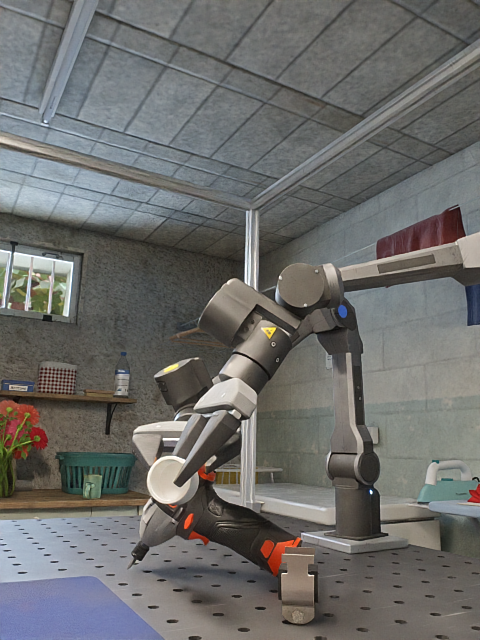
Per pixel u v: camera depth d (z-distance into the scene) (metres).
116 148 2.348
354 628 0.516
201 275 3.611
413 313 2.413
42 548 0.858
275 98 1.981
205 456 0.552
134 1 1.546
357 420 0.986
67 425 3.011
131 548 0.880
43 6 1.568
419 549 0.923
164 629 0.502
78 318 3.152
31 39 1.702
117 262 3.337
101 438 3.087
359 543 0.893
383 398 2.510
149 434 0.698
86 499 2.448
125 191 2.757
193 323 3.517
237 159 2.420
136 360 3.279
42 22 1.630
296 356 3.167
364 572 0.749
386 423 2.467
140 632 0.484
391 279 0.656
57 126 2.188
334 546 0.907
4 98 2.008
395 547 0.923
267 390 3.400
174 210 2.973
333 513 1.758
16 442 2.456
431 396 2.260
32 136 2.264
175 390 0.776
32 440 2.475
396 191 2.605
